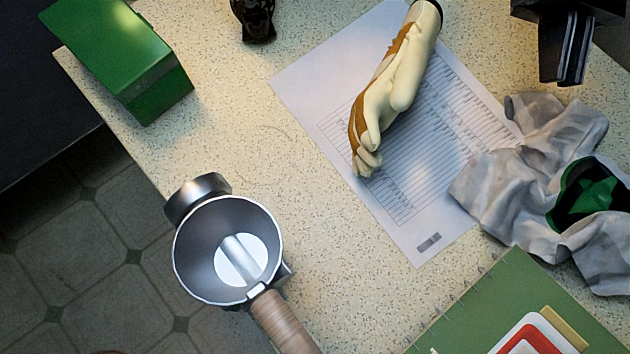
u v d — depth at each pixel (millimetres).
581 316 618
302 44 756
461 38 754
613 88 725
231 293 471
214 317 1375
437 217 677
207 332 1364
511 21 759
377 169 697
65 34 651
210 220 486
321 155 706
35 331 1377
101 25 654
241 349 1351
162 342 1360
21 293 1405
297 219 681
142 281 1406
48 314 1388
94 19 656
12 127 1040
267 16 731
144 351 1355
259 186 695
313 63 745
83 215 1462
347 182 693
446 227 672
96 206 1469
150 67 637
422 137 709
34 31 910
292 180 697
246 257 518
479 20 761
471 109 720
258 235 513
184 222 463
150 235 1442
